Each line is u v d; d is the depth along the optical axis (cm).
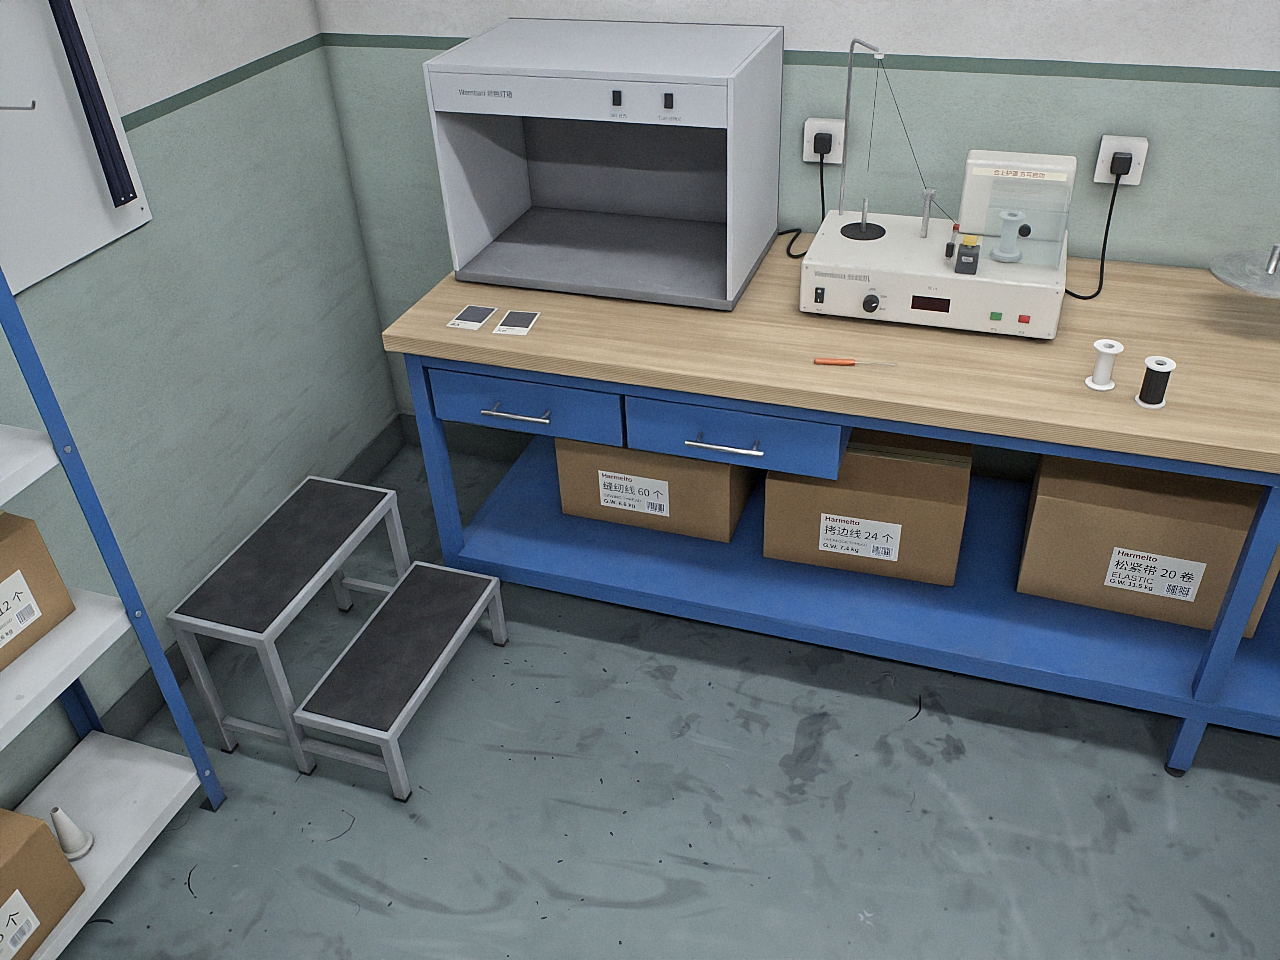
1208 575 207.8
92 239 200.2
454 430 315.6
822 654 244.8
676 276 220.5
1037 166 197.6
